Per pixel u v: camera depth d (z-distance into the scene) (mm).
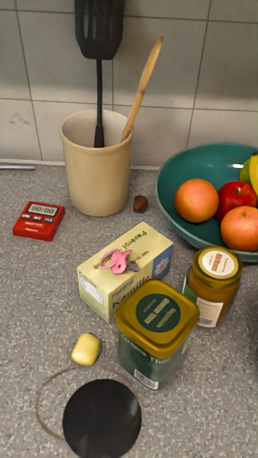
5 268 623
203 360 529
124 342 461
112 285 516
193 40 635
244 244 600
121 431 458
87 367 515
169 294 462
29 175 788
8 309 571
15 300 582
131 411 475
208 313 523
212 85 689
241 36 629
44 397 487
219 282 481
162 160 807
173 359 456
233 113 728
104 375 509
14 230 663
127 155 645
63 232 682
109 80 687
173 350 420
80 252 652
